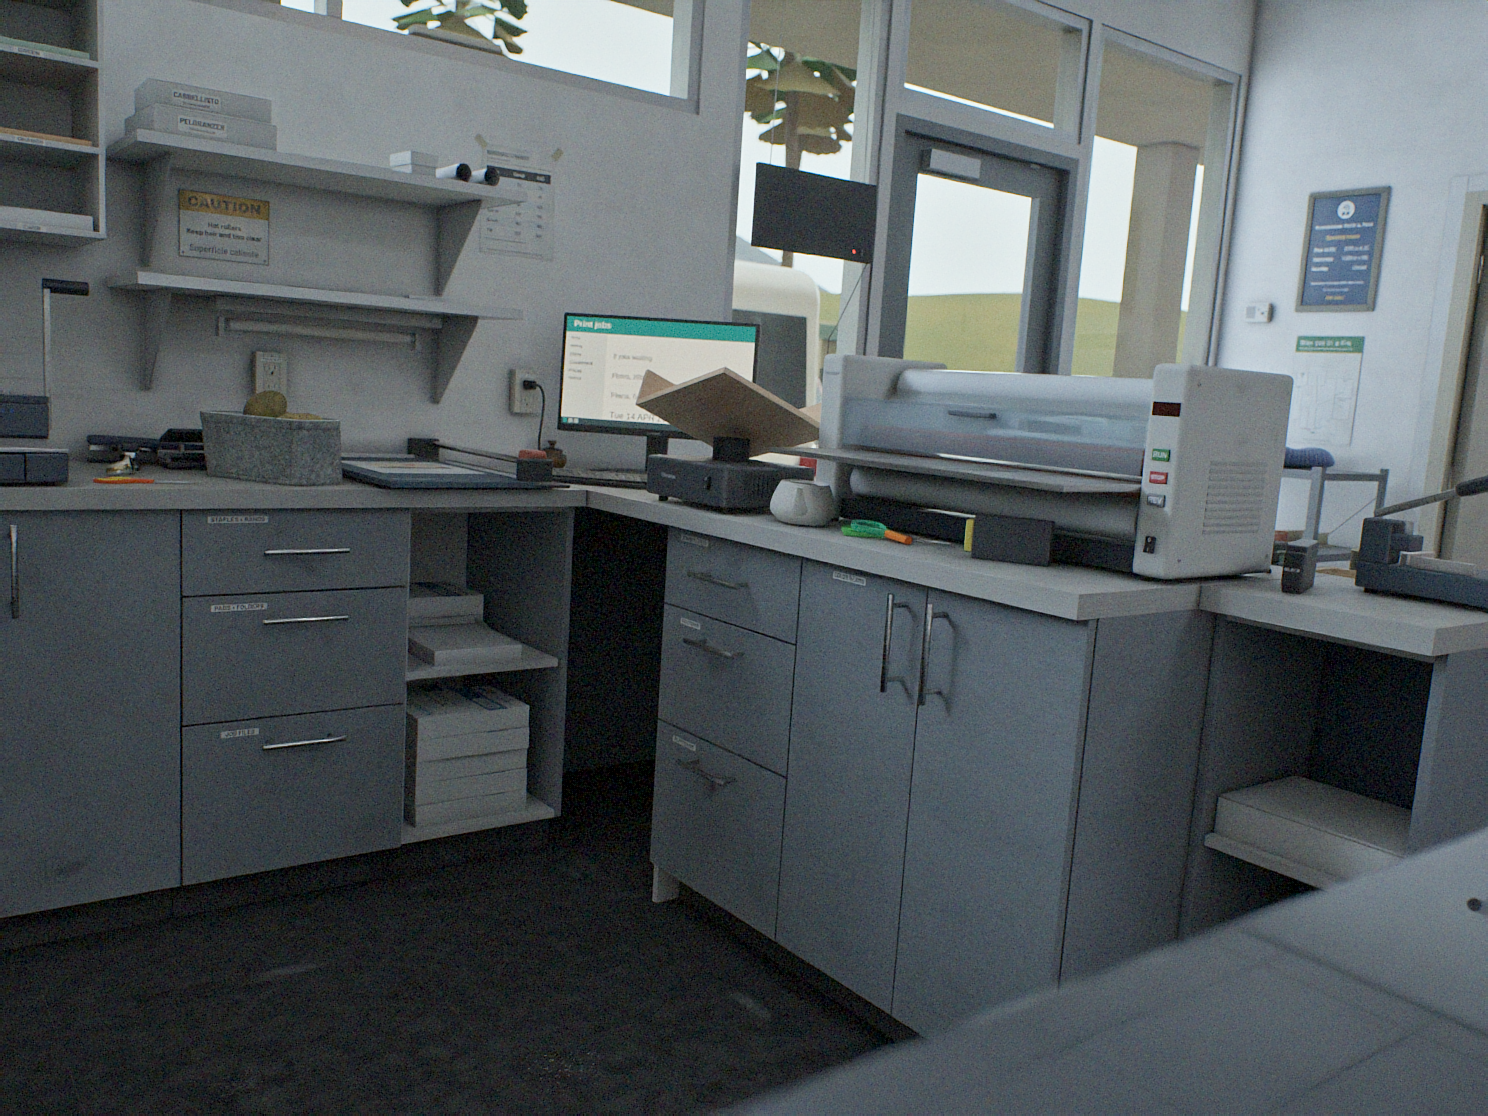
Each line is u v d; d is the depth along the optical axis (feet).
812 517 7.823
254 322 9.377
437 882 9.278
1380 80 15.637
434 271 10.524
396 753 8.923
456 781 9.452
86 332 9.031
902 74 13.356
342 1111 6.374
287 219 9.751
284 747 8.280
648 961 8.239
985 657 6.392
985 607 6.380
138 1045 6.853
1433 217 15.183
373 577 8.619
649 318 10.856
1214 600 6.305
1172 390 6.160
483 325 10.872
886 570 6.812
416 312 9.979
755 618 7.958
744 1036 7.369
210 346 9.553
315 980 7.697
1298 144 16.523
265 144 8.583
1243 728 6.712
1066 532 6.951
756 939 8.508
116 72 8.894
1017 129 14.494
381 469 9.167
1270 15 16.775
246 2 9.367
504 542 10.439
